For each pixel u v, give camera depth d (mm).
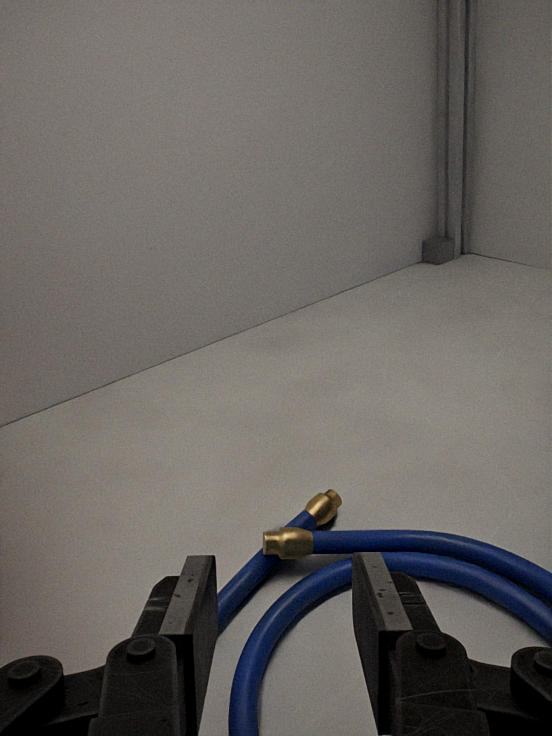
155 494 487
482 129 831
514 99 771
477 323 698
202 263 704
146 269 665
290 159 725
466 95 815
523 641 321
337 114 742
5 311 590
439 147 862
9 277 581
